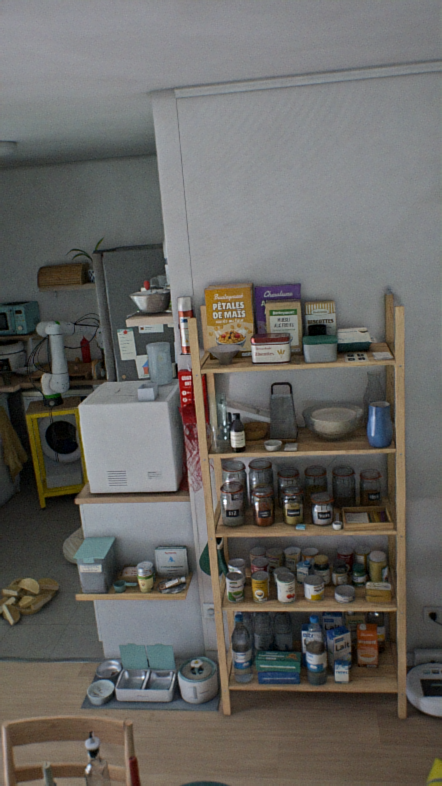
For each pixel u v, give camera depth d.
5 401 5.519
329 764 2.734
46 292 6.030
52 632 3.757
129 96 2.768
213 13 1.678
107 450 3.203
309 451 2.652
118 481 3.241
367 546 3.084
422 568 3.122
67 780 2.759
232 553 3.219
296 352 2.712
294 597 2.894
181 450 3.362
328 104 2.625
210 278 2.868
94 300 5.997
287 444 2.707
